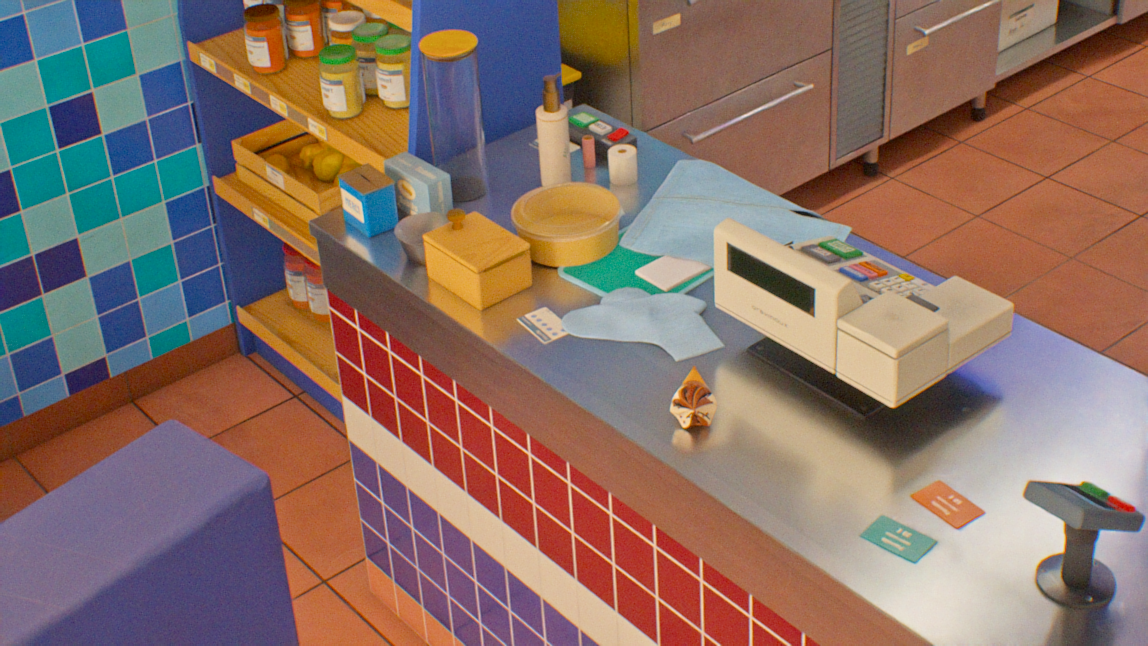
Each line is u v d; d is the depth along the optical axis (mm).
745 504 2303
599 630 2763
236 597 471
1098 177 4762
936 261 4439
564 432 2606
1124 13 5258
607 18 4007
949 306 2482
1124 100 5146
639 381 2558
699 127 4190
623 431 2456
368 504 3335
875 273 2596
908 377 2368
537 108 3330
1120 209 4608
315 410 4037
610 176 3085
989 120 5089
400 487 3183
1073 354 2555
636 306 2708
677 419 2473
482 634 3133
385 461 3194
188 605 457
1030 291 4294
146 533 448
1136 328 4131
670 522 2458
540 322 2706
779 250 2472
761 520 2274
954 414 2446
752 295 2532
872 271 2602
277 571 481
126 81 3784
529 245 2764
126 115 3815
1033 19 5158
